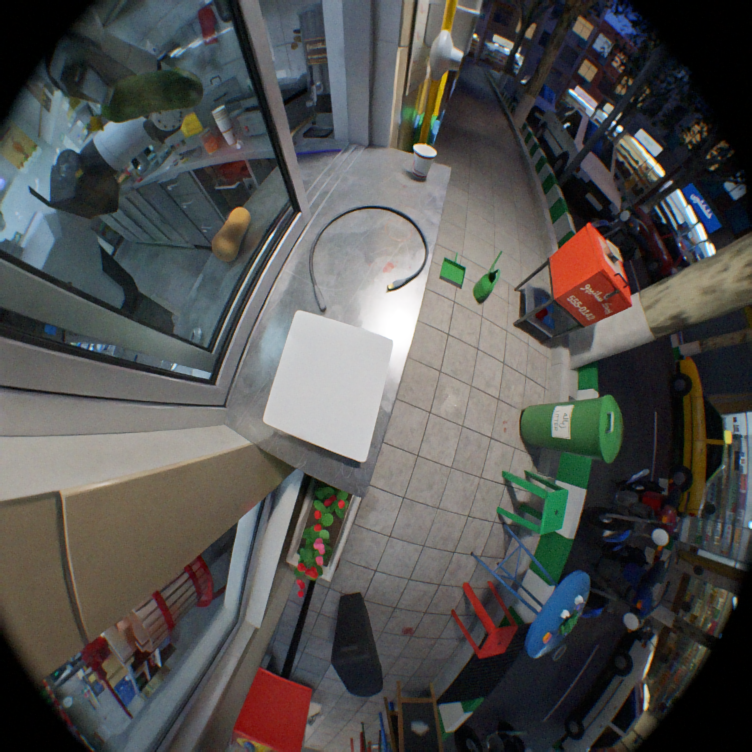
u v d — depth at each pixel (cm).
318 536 67.8
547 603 38.3
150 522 8.8
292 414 22.8
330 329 24.3
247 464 25.3
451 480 114.7
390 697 76.0
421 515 111.1
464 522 109.6
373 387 23.2
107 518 5.0
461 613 95.4
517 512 109.1
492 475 114.8
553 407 90.8
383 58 16.9
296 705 20.7
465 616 94.6
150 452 10.7
